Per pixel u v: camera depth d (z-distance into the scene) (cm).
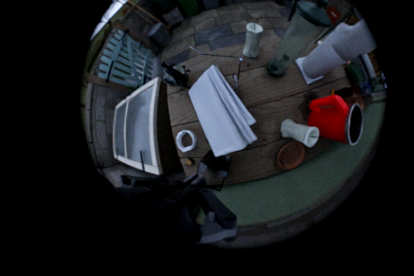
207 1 131.8
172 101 29.3
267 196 15.9
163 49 147.9
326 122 15.1
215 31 138.6
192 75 30.1
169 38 141.0
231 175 23.2
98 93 29.9
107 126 36.9
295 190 14.0
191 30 147.2
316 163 19.7
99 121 27.6
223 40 132.7
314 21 6.6
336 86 24.0
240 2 154.1
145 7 81.3
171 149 40.2
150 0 85.7
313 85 25.4
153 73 138.8
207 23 146.0
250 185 22.7
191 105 28.3
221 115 18.9
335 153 17.5
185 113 28.0
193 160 25.1
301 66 26.0
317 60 18.1
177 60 135.9
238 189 21.8
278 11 139.2
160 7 99.0
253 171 22.9
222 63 29.7
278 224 7.0
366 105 18.7
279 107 25.5
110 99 47.0
